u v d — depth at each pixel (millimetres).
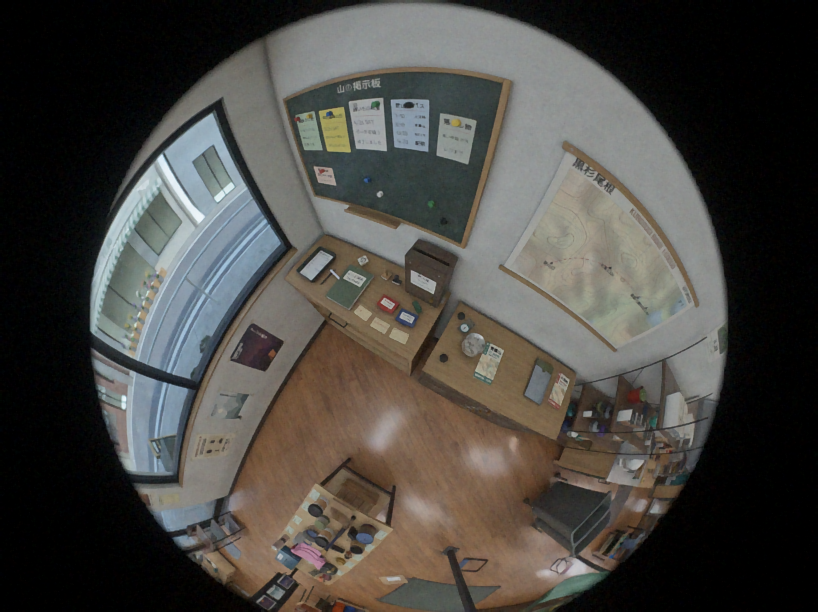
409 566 941
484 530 1133
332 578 447
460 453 1507
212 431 862
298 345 1687
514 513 1186
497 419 1176
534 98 166
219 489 880
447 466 1462
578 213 355
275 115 408
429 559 991
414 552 1044
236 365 1032
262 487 1233
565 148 232
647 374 471
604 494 544
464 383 936
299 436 1528
